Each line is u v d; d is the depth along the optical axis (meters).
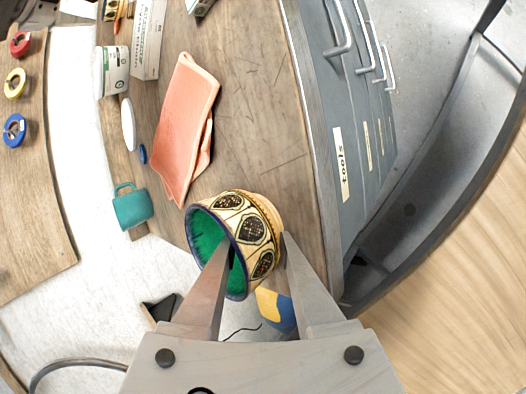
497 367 0.091
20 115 0.214
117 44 0.421
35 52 0.222
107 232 0.492
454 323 0.142
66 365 0.253
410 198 0.872
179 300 0.670
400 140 0.830
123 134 0.513
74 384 0.282
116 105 0.485
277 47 0.144
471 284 0.126
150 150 0.378
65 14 0.118
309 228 0.179
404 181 0.756
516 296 0.085
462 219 0.128
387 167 0.524
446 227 0.156
